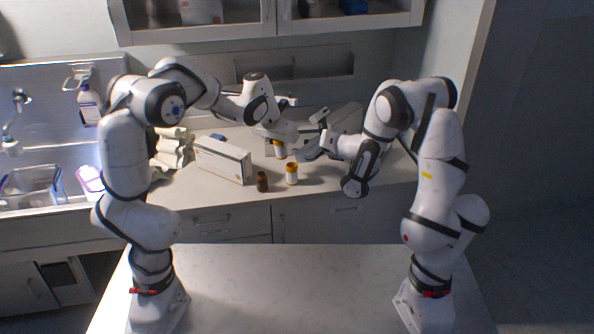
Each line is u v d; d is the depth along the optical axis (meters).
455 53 1.379
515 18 1.178
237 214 1.589
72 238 1.529
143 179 1.003
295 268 1.386
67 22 1.593
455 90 1.038
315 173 1.660
